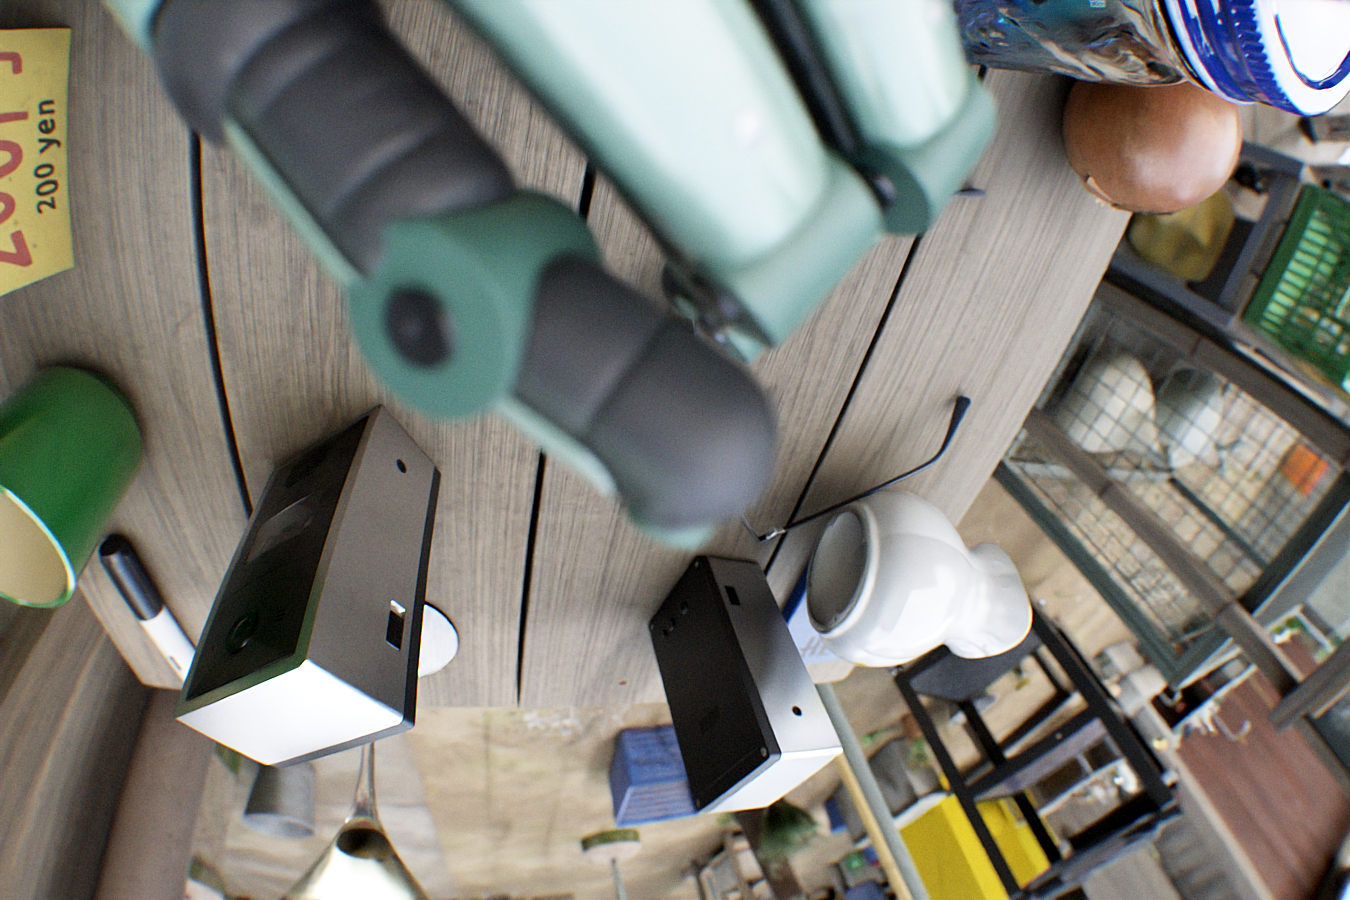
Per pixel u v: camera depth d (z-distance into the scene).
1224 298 0.772
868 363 0.249
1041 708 2.106
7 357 0.133
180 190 0.133
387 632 0.144
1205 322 1.417
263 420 0.189
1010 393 0.285
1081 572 1.088
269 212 0.148
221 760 1.209
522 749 1.843
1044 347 0.271
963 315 0.245
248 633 0.121
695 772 0.242
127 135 0.115
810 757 0.214
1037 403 1.270
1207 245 0.968
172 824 0.222
